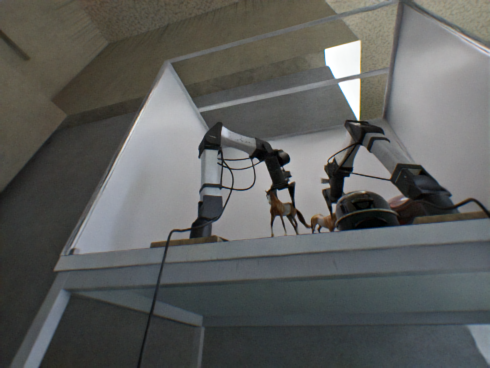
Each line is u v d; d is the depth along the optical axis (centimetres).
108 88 384.0
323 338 112.3
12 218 241.9
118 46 556.0
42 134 312.9
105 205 79.7
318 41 292.5
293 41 312.2
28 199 256.9
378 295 74.8
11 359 145.9
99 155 277.8
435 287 66.2
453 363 96.1
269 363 111.6
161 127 123.8
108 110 345.6
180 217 122.8
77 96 399.0
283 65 289.3
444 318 92.3
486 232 41.7
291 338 115.6
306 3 398.7
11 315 166.6
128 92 349.4
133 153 98.7
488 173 88.3
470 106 89.8
